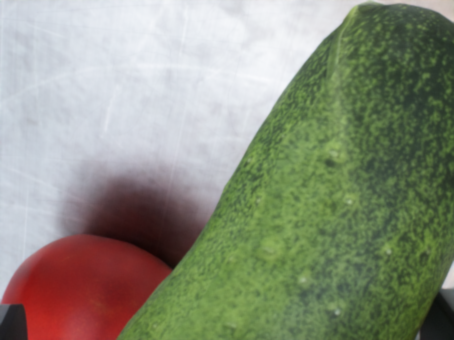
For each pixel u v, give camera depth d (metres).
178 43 0.227
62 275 0.247
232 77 0.228
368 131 0.137
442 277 0.143
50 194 0.276
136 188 0.263
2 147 0.269
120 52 0.234
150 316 0.141
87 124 0.253
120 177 0.262
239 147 0.242
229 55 0.224
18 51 0.244
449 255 0.142
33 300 0.246
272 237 0.136
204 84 0.232
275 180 0.140
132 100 0.243
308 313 0.130
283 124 0.145
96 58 0.238
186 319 0.136
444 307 0.141
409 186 0.135
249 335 0.131
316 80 0.146
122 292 0.245
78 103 0.249
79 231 0.282
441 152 0.138
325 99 0.142
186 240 0.270
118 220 0.274
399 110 0.138
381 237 0.133
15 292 0.252
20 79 0.250
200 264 0.141
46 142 0.262
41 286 0.247
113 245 0.259
